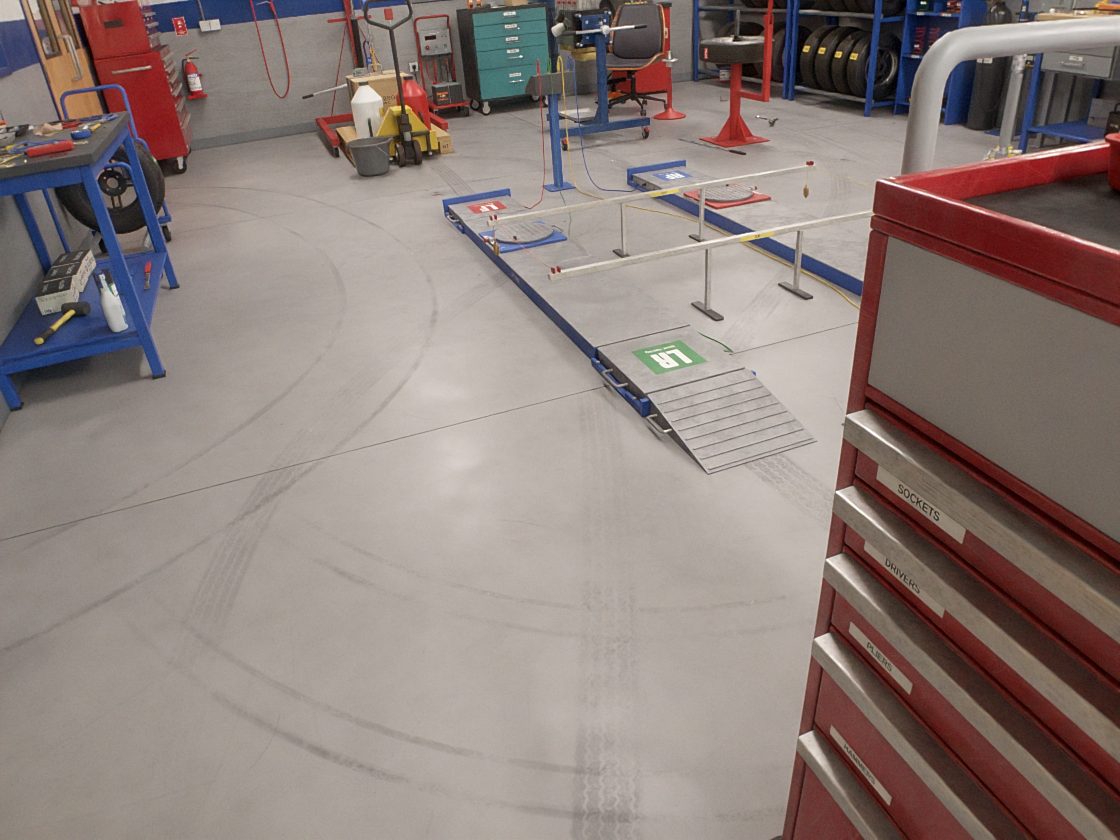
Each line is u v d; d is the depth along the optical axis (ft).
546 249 12.448
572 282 11.099
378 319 11.034
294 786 4.689
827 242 11.865
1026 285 1.662
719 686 5.140
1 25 12.516
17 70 12.917
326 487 7.483
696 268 11.910
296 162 21.309
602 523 6.723
